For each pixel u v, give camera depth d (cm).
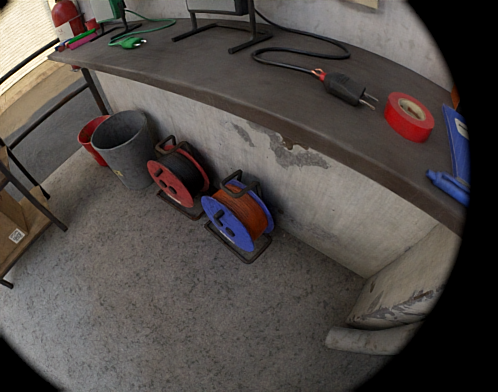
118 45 45.6
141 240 102.6
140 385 59.0
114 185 126.9
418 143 15.4
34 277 93.2
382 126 17.5
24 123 218.2
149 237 103.1
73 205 122.1
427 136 14.8
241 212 75.3
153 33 46.2
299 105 20.7
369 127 17.6
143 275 91.4
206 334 72.5
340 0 26.3
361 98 20.1
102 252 100.6
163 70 30.1
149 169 102.6
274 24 36.0
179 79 27.3
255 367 61.0
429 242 36.3
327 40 31.5
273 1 35.2
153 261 95.2
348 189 54.9
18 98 299.0
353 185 52.7
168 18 56.7
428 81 22.4
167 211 110.9
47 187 136.1
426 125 14.2
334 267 80.1
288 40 32.5
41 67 353.5
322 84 22.8
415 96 20.0
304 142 19.9
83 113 190.9
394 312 37.0
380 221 51.8
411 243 45.6
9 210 88.5
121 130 119.2
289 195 76.5
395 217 46.6
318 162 57.4
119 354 68.3
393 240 51.1
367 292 62.4
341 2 26.5
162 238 102.0
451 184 10.9
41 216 102.2
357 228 60.9
